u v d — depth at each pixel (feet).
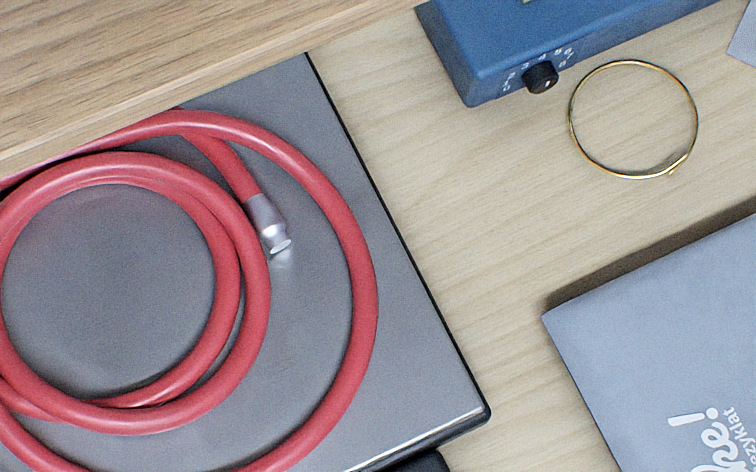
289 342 3.403
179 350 3.376
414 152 3.666
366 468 3.375
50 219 3.424
